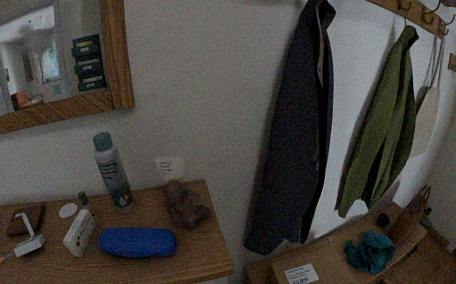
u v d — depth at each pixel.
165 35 0.378
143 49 0.377
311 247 0.907
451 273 0.879
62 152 0.408
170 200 0.376
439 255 1.061
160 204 0.458
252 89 0.493
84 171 0.449
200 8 0.372
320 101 0.475
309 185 0.519
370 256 0.762
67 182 0.444
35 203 0.410
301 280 0.666
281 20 0.431
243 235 0.751
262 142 0.575
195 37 0.398
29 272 0.238
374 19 0.495
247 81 0.480
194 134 0.502
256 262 0.852
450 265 0.941
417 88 0.713
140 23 0.350
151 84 0.416
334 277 0.659
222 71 0.451
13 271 0.224
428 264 1.030
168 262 0.325
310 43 0.401
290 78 0.442
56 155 0.404
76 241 0.302
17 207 0.381
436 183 1.254
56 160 0.409
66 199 0.443
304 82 0.434
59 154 0.407
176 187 0.346
